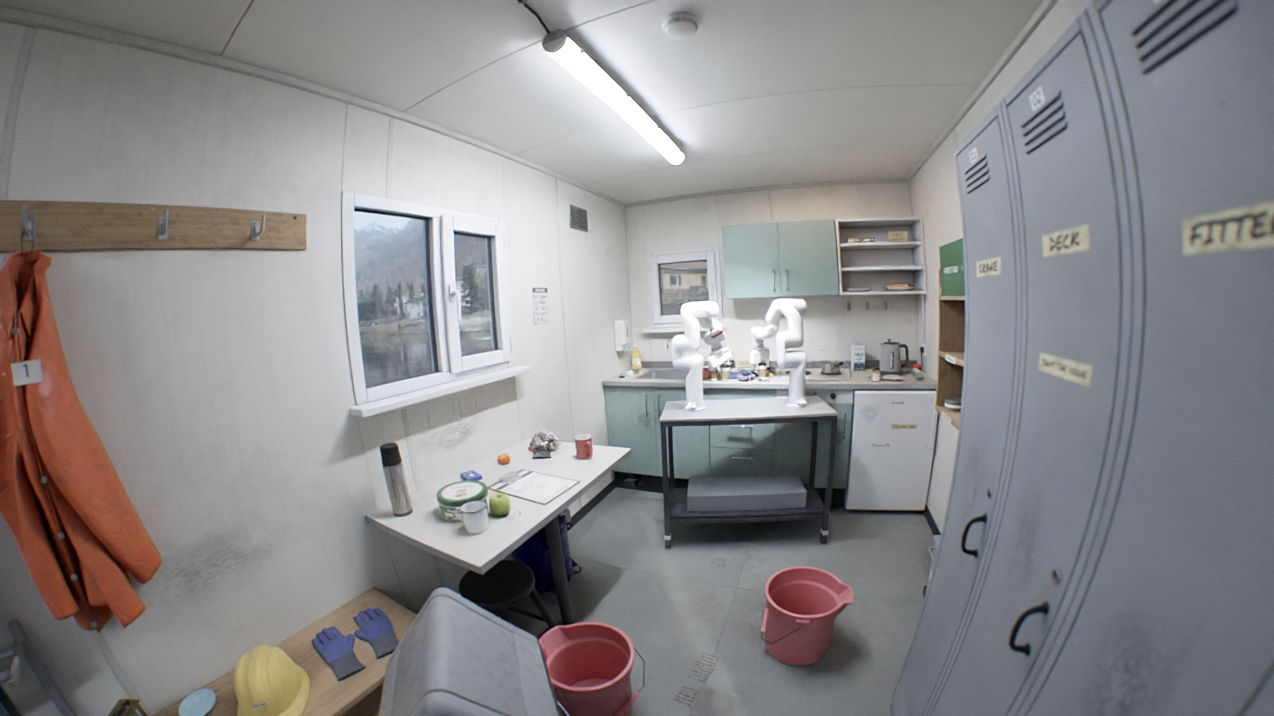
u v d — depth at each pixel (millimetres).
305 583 980
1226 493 131
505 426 2013
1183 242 183
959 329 1314
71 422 383
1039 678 329
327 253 1131
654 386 2812
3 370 269
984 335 709
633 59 1203
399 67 1029
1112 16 189
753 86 1393
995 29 763
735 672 1287
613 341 3161
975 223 707
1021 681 368
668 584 1910
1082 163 321
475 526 1168
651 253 3315
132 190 538
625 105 1426
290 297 1017
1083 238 347
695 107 1598
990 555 588
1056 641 322
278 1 576
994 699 420
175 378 686
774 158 2249
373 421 1314
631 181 2693
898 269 2390
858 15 875
